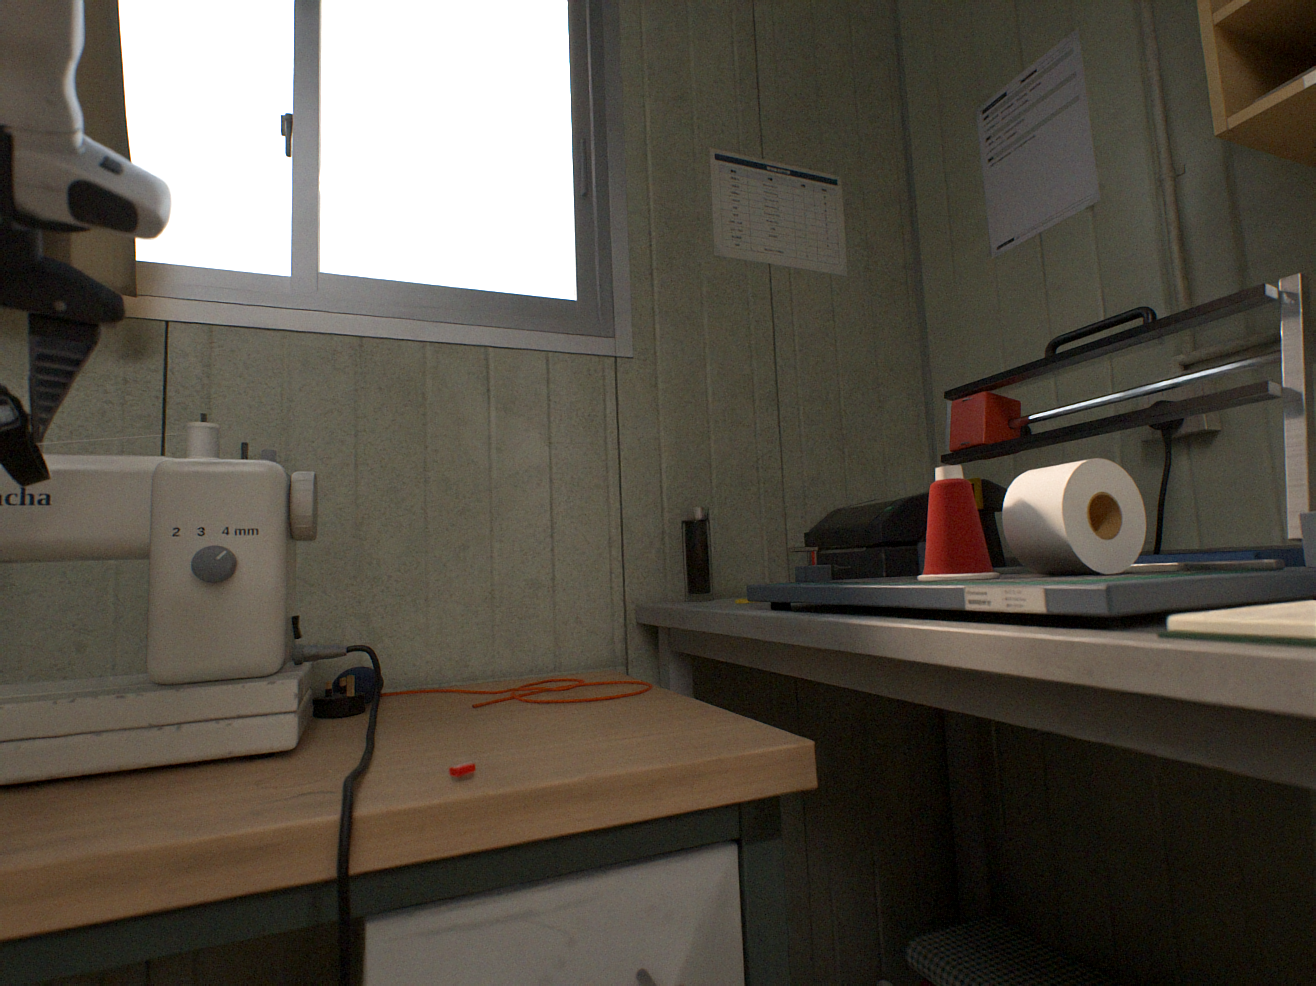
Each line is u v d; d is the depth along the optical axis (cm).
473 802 49.2
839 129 143.6
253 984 90.2
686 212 127.6
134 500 63.3
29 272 41.6
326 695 81.4
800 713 124.8
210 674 62.8
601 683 95.9
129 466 63.7
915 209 147.5
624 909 55.6
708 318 126.8
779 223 135.0
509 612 107.6
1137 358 105.0
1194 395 94.6
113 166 41.1
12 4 33.6
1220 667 35.0
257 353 98.6
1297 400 59.4
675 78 130.0
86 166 39.3
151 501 63.6
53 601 86.9
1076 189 113.9
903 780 131.5
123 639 89.1
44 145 37.5
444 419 107.2
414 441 105.2
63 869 40.5
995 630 48.0
